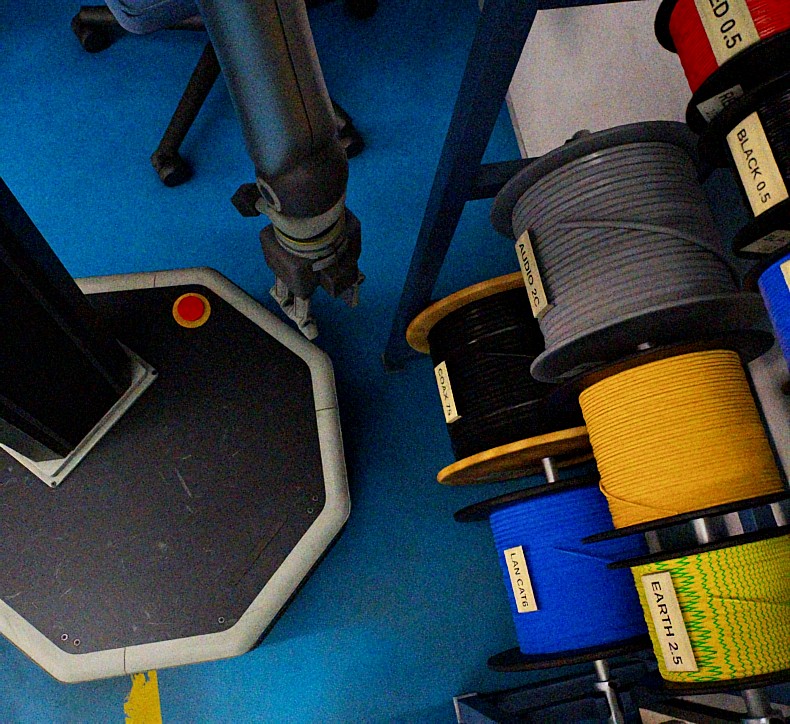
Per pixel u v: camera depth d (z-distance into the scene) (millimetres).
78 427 890
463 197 752
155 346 984
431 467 1239
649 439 618
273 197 600
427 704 1133
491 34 537
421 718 1127
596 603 872
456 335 976
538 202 688
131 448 943
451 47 1486
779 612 571
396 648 1152
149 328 990
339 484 961
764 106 443
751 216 465
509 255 1366
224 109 1393
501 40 542
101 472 931
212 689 1109
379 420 1253
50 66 1382
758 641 566
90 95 1373
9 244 575
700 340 593
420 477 1232
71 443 901
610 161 653
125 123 1364
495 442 924
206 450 952
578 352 676
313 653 1138
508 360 933
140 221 1312
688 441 604
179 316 997
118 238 1299
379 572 1182
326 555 1099
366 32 1475
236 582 908
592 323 640
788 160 432
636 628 869
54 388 779
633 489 625
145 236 1305
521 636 927
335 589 1168
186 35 1431
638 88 993
